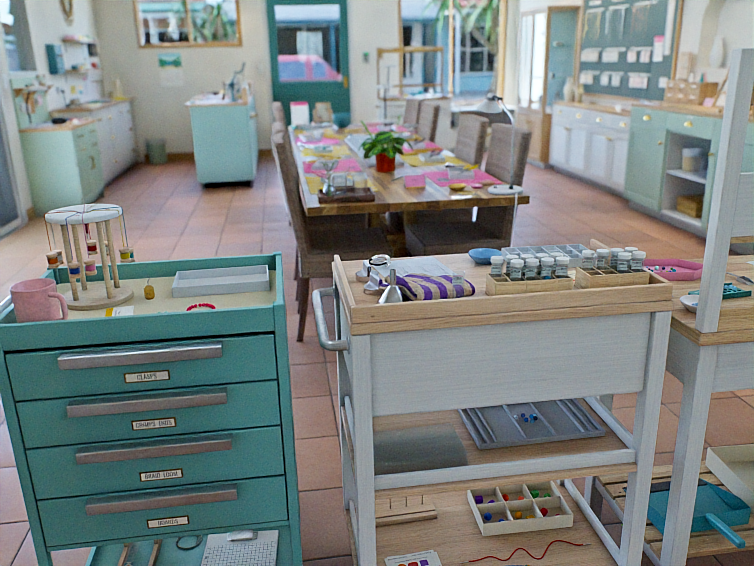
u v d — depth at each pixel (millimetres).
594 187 7139
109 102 8034
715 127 4824
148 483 1414
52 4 7293
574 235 5307
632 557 1628
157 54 9246
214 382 1365
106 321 1296
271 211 6370
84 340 1302
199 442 1374
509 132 3488
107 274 1466
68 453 1366
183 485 1432
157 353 1301
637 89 6640
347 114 6034
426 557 1744
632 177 6027
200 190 7464
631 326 1446
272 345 1358
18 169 6034
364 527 1488
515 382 1447
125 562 1772
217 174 7422
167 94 9424
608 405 1953
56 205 6338
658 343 1451
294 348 3367
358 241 3472
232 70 9450
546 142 8214
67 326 1288
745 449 2035
